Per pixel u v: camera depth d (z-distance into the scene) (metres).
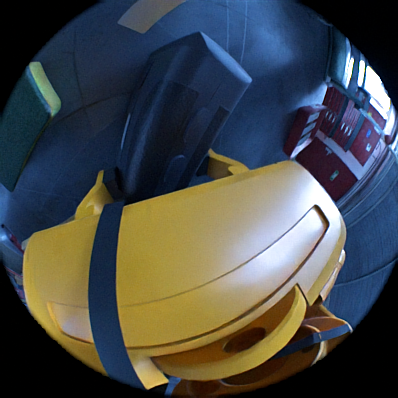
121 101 0.082
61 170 0.081
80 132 0.075
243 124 0.186
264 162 0.349
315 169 2.325
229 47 0.080
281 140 0.310
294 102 0.208
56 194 0.088
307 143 0.392
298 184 0.063
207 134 0.065
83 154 0.090
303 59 0.110
